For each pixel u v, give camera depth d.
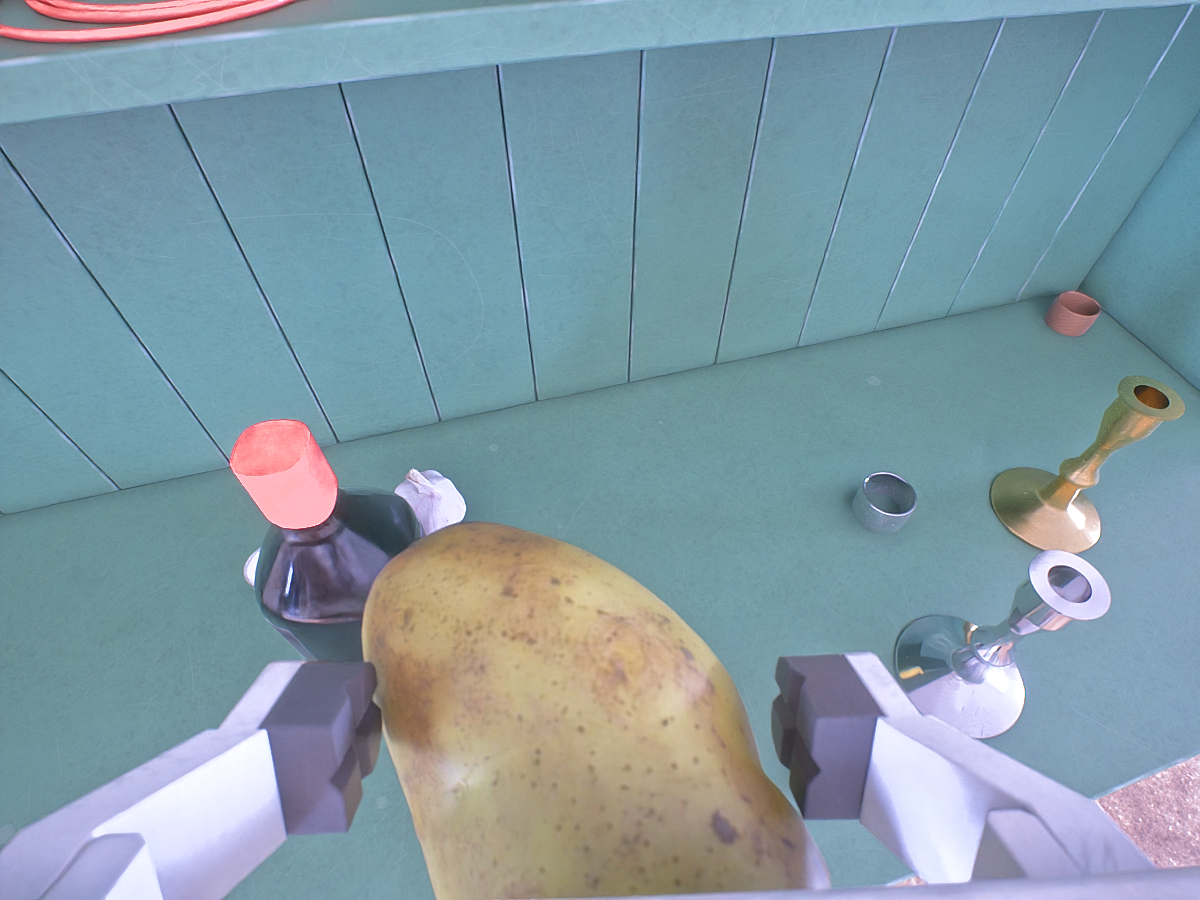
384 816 0.389
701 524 0.525
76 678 0.438
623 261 0.514
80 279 0.398
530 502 0.537
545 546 0.104
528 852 0.080
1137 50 0.501
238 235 0.408
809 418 0.600
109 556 0.499
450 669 0.091
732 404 0.611
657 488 0.548
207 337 0.456
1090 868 0.060
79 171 0.353
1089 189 0.609
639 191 0.470
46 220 0.367
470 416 0.597
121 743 0.412
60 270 0.390
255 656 0.451
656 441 0.581
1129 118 0.554
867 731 0.085
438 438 0.580
